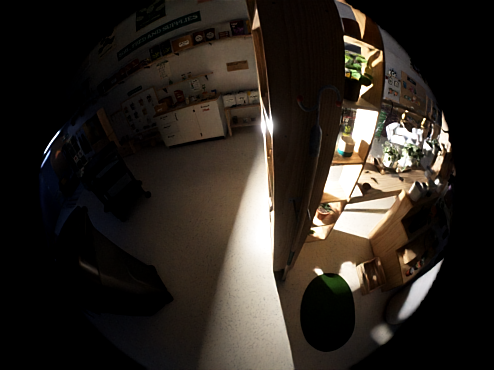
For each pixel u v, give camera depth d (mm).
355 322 809
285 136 388
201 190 2271
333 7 108
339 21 142
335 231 1557
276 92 305
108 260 725
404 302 489
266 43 221
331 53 218
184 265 1517
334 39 188
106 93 2366
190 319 1088
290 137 390
